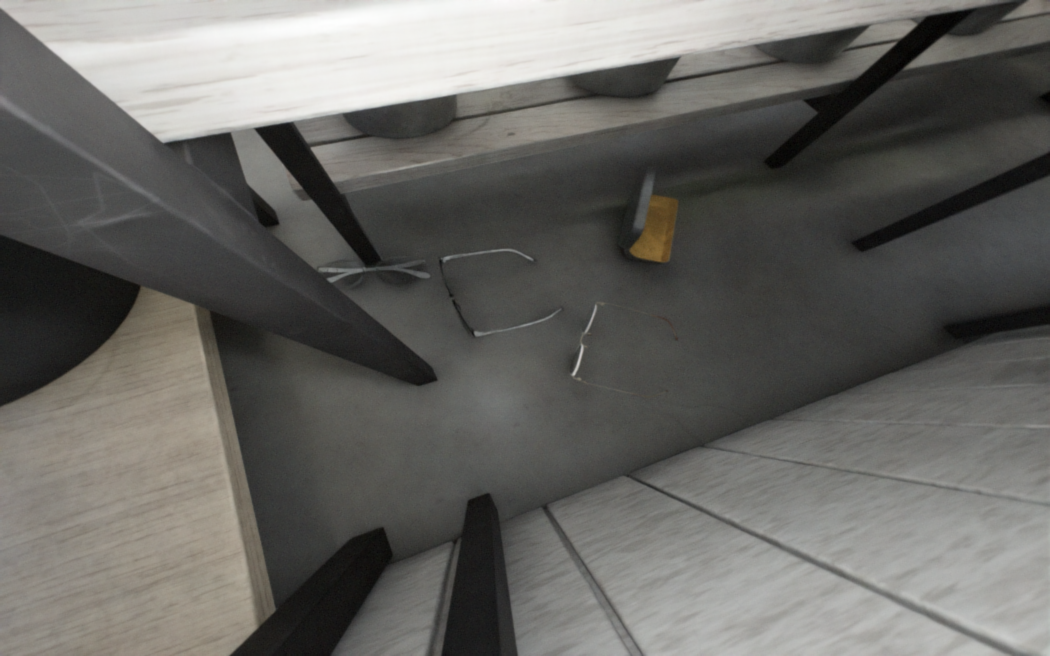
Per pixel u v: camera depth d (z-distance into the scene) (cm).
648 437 40.2
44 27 5.9
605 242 51.2
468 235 50.6
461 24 7.2
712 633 14.1
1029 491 16.3
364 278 47.0
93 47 5.9
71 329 24.8
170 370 26.6
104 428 24.7
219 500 23.3
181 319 28.3
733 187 56.8
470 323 45.0
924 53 48.9
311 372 41.5
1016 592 11.8
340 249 48.7
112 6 6.2
